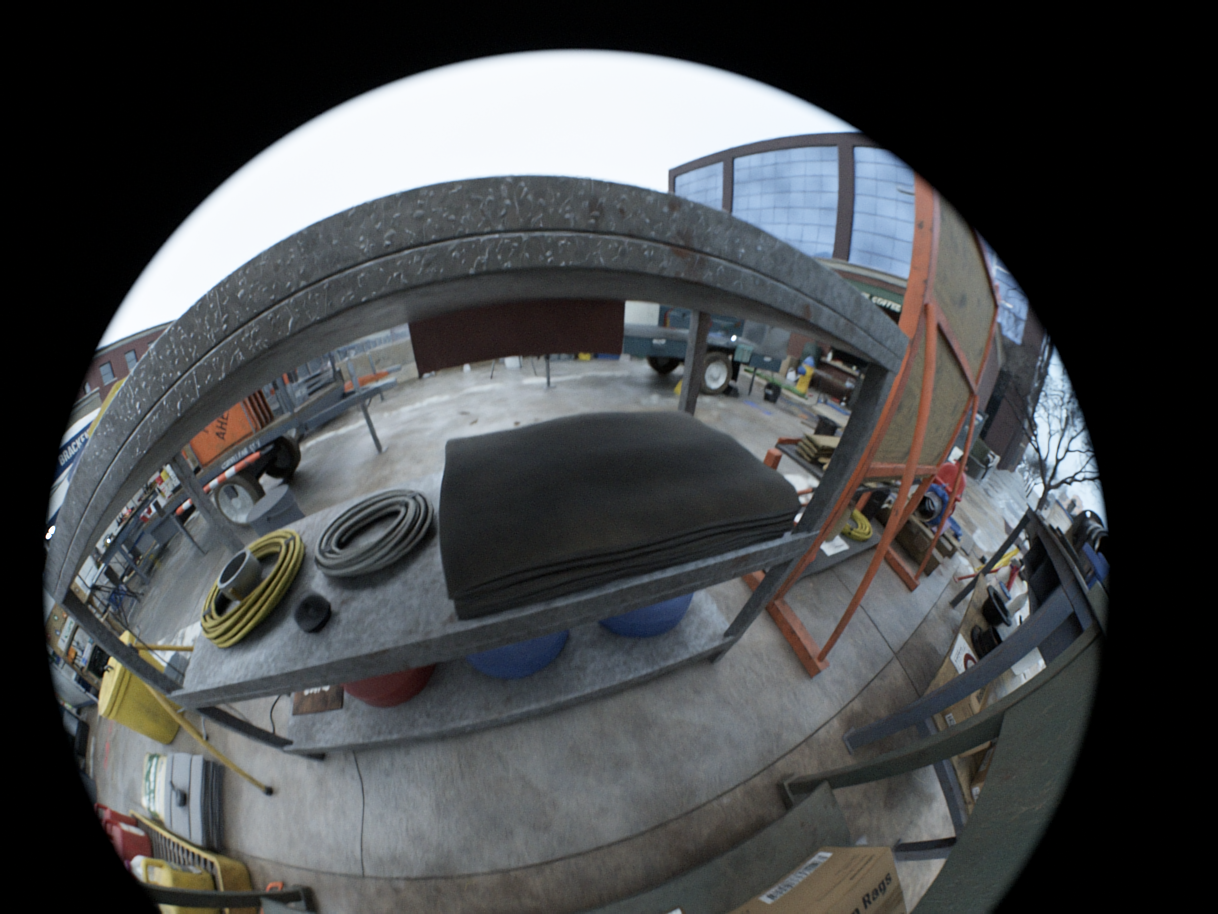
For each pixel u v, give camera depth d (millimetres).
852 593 1024
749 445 1944
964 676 276
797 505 419
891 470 554
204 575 1196
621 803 627
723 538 424
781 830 391
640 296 287
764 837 389
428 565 450
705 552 428
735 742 706
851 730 657
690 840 547
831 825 366
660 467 452
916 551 1142
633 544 362
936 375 305
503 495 395
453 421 2293
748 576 1053
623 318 494
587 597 357
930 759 204
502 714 619
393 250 71
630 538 359
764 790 604
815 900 198
